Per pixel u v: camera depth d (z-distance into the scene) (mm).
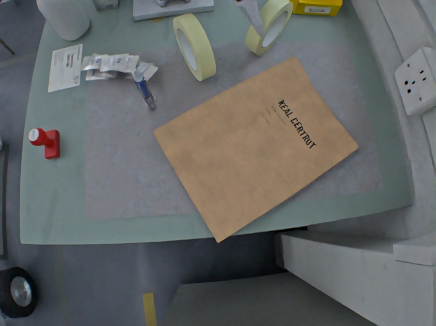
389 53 466
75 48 481
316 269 695
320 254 666
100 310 1083
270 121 445
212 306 787
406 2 353
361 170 435
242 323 622
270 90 446
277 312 668
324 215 418
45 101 455
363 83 476
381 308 378
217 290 978
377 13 472
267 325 588
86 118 448
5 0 1512
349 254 507
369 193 428
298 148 434
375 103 467
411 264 286
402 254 307
